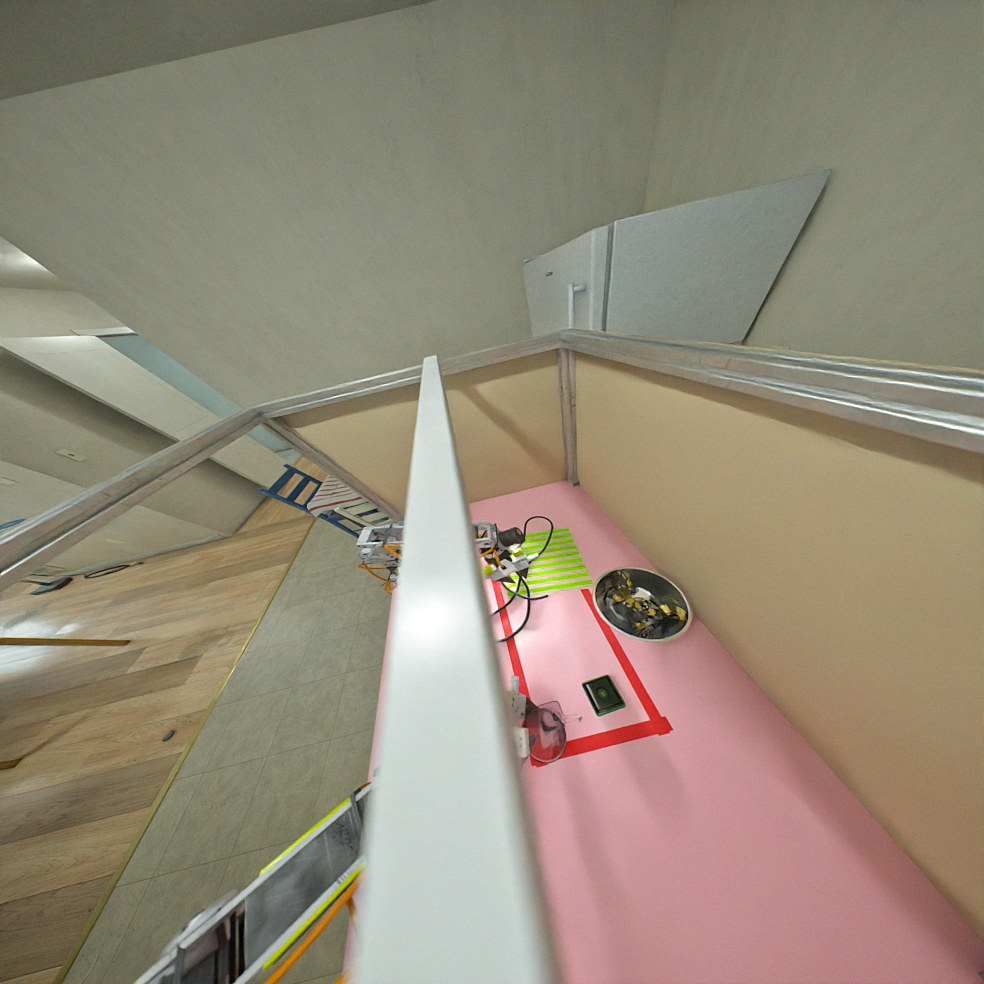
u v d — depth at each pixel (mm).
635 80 924
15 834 1042
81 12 604
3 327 1726
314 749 1075
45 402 1760
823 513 284
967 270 566
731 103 797
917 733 288
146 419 2107
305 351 1388
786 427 283
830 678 363
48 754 1257
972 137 508
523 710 473
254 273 1113
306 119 853
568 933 369
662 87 944
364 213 1042
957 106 509
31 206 876
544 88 899
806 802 416
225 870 864
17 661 1766
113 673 1547
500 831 51
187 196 924
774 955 333
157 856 919
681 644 616
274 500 2937
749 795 432
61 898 884
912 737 295
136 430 2161
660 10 829
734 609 500
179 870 883
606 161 1065
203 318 1196
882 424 190
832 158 668
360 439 791
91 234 947
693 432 410
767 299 916
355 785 966
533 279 1085
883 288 678
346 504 1434
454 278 1270
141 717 1312
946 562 213
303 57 773
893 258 646
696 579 583
